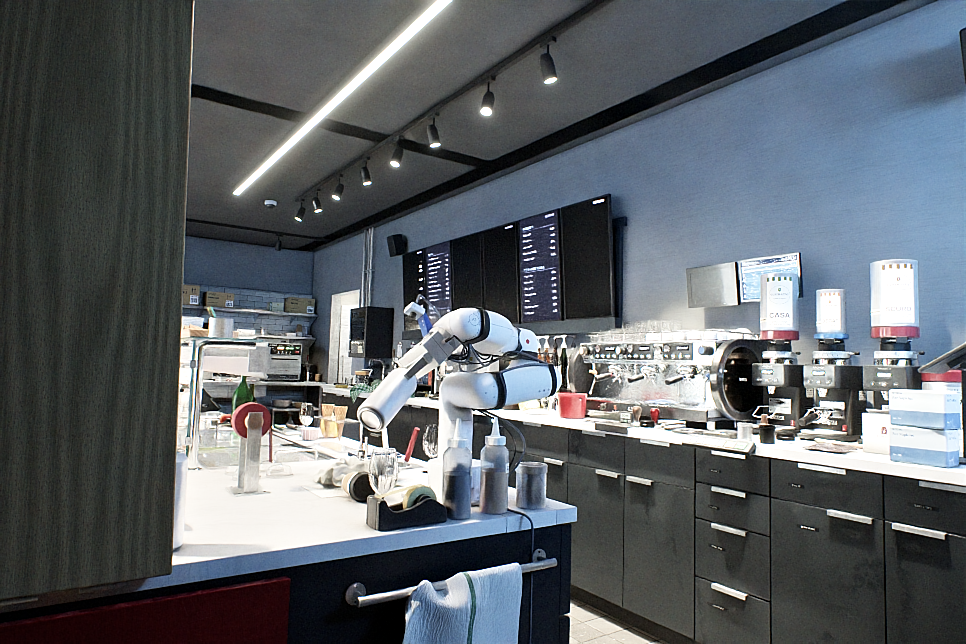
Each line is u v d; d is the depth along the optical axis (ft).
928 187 8.461
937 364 6.440
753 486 7.678
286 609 3.246
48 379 2.763
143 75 3.290
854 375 8.321
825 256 9.556
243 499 4.454
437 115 12.495
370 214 21.776
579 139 14.070
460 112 12.767
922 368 6.477
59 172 2.966
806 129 9.942
